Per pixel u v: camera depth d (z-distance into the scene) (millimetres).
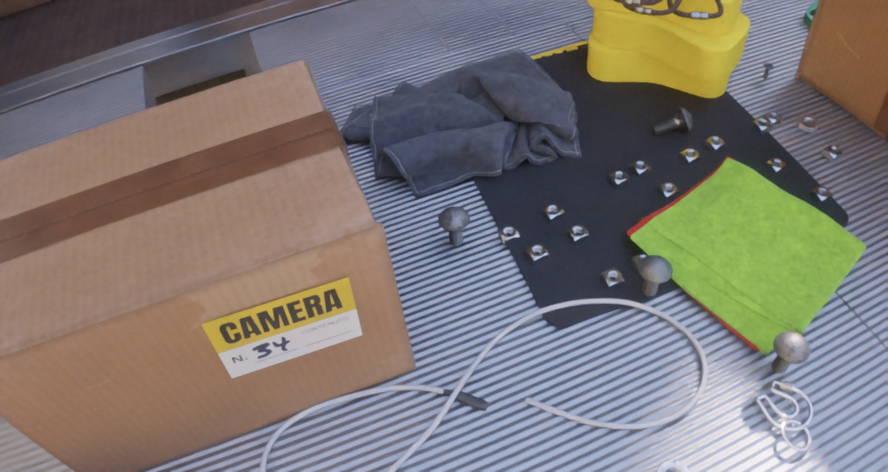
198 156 480
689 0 697
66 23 1096
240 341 446
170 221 438
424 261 649
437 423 520
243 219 433
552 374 551
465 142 687
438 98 753
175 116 521
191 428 502
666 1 720
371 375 546
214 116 515
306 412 540
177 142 496
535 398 537
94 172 483
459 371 562
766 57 836
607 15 759
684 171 696
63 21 1103
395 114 749
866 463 464
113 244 428
